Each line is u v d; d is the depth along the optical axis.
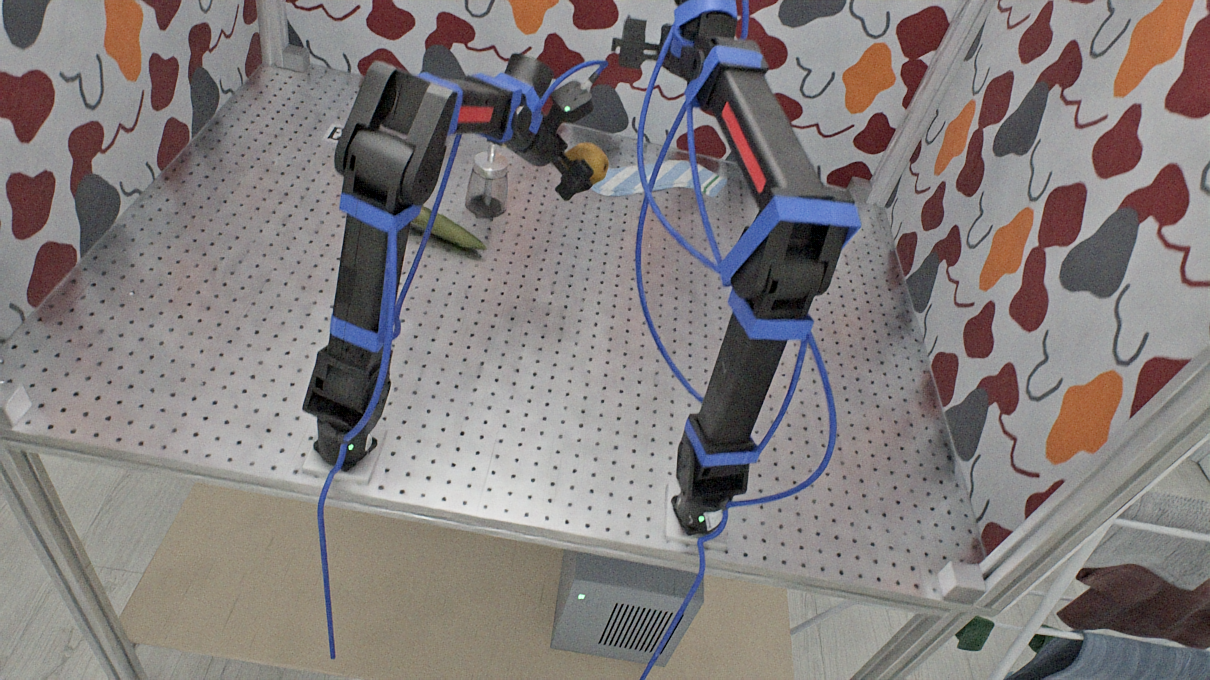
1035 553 0.923
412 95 0.775
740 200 1.576
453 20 1.505
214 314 1.083
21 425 0.908
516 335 1.179
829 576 0.998
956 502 1.132
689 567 1.018
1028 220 1.137
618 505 1.005
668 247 1.414
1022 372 1.077
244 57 1.469
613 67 1.546
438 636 1.508
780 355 0.835
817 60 1.507
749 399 0.866
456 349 1.133
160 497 1.829
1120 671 1.067
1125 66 0.996
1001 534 1.049
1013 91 1.251
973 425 1.168
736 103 0.805
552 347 1.177
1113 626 1.340
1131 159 0.950
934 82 1.480
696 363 1.219
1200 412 0.745
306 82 1.540
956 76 1.462
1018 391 1.077
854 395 1.245
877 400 1.248
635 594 1.371
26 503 1.028
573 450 1.051
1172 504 0.991
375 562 1.585
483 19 1.500
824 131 1.607
